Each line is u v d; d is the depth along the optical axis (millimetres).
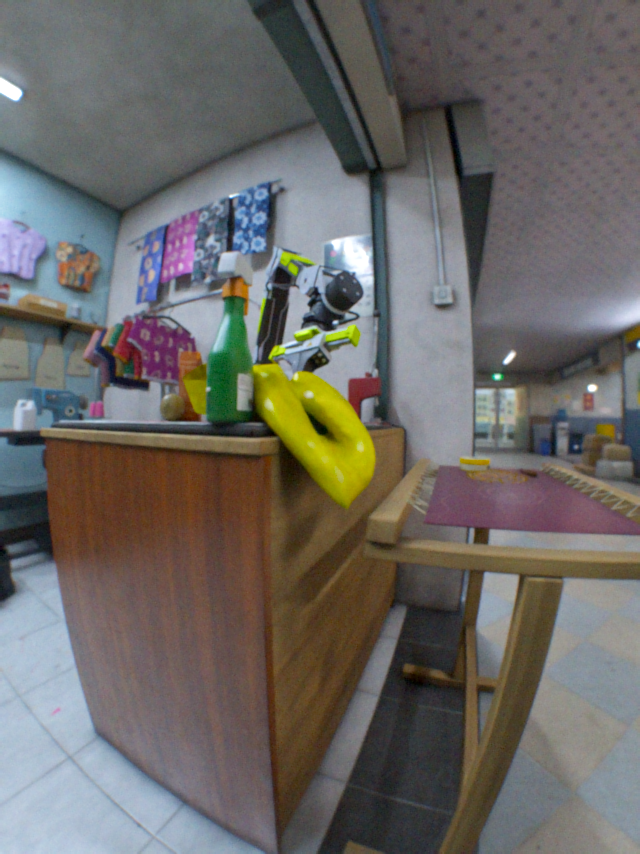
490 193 1296
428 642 1037
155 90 1176
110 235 2163
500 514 358
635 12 483
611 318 3657
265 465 339
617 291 2841
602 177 1384
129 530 437
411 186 1278
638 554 232
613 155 1195
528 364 7485
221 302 1731
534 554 269
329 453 356
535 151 1349
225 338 371
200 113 1374
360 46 705
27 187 1503
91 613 510
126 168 1730
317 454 346
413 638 1069
